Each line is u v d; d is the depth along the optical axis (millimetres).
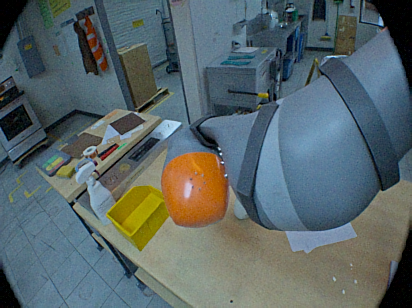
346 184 144
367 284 502
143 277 1325
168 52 5399
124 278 1540
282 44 2923
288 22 3873
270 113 189
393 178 142
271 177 177
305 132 158
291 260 616
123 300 1411
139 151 1142
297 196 164
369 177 143
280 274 592
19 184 2811
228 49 2716
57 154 1316
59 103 4249
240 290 580
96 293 1470
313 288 541
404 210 629
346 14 4360
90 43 2659
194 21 1965
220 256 671
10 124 3242
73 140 1409
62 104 4314
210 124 287
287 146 166
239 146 211
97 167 1116
